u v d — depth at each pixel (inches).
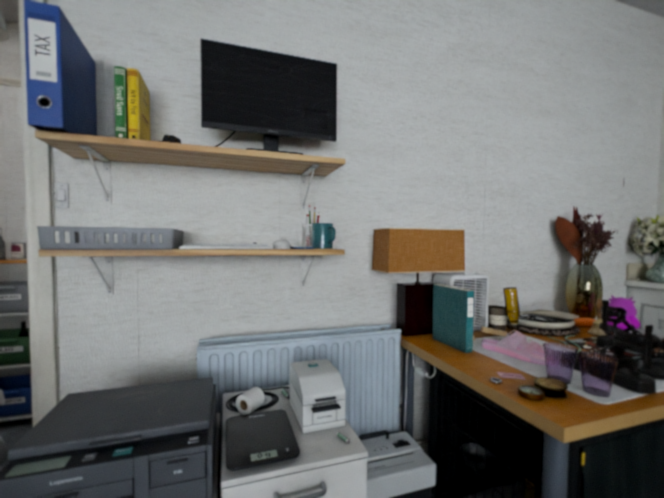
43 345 43.09
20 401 77.51
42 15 33.01
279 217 52.62
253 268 51.71
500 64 64.79
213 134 49.01
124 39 44.95
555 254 71.66
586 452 33.63
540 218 69.85
